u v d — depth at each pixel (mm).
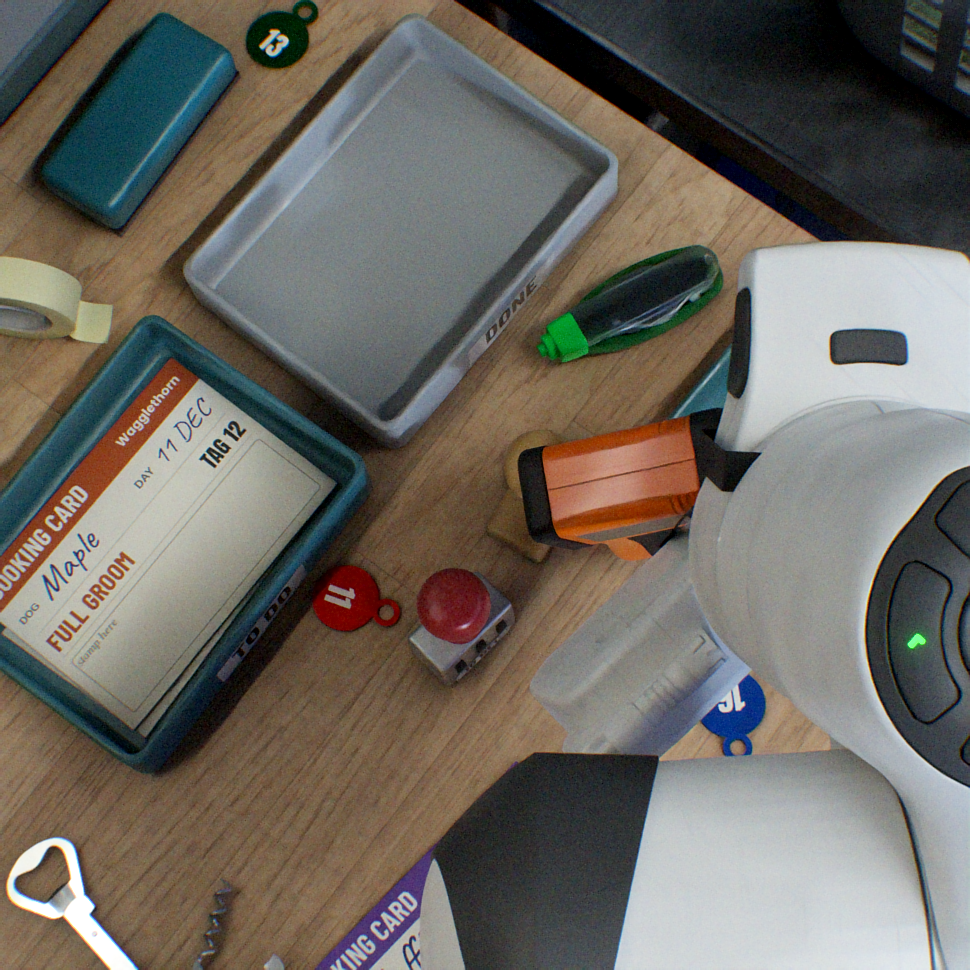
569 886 464
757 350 565
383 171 952
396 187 949
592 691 629
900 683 426
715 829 477
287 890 874
